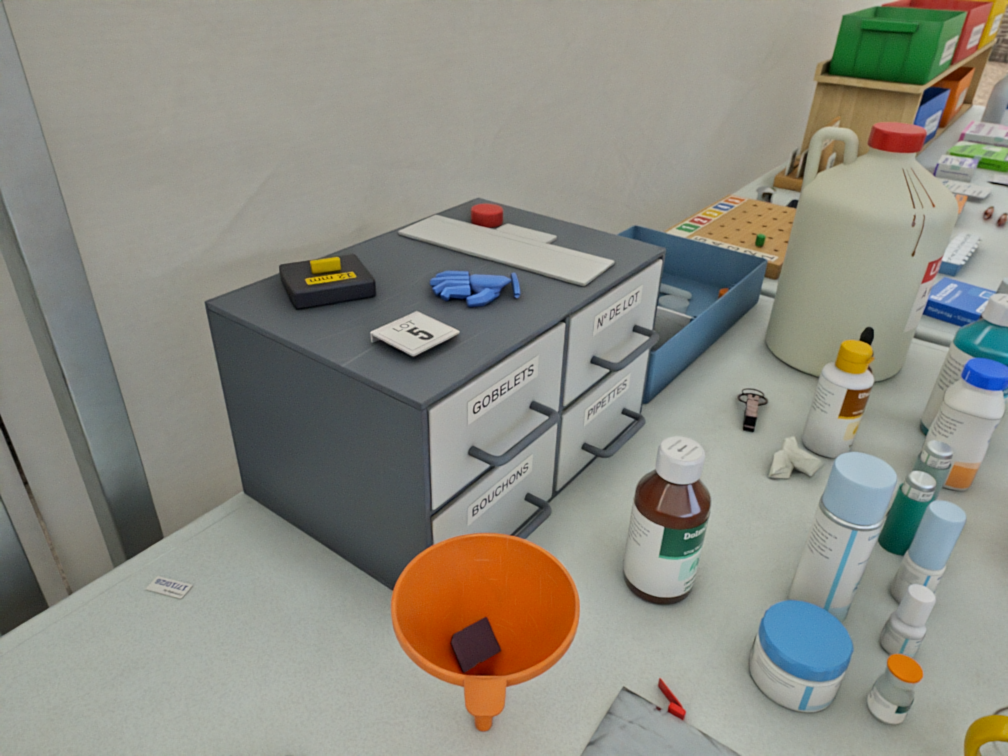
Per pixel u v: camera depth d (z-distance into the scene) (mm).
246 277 773
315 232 832
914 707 538
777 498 729
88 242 629
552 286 649
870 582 639
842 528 543
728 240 1254
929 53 1557
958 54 1832
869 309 860
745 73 1722
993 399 695
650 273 720
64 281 575
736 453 789
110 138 615
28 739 501
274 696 531
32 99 519
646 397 859
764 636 529
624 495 726
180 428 764
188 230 700
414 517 548
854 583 570
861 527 537
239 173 728
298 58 743
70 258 573
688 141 1590
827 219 844
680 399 877
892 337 883
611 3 1174
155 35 621
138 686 535
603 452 718
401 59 854
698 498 564
